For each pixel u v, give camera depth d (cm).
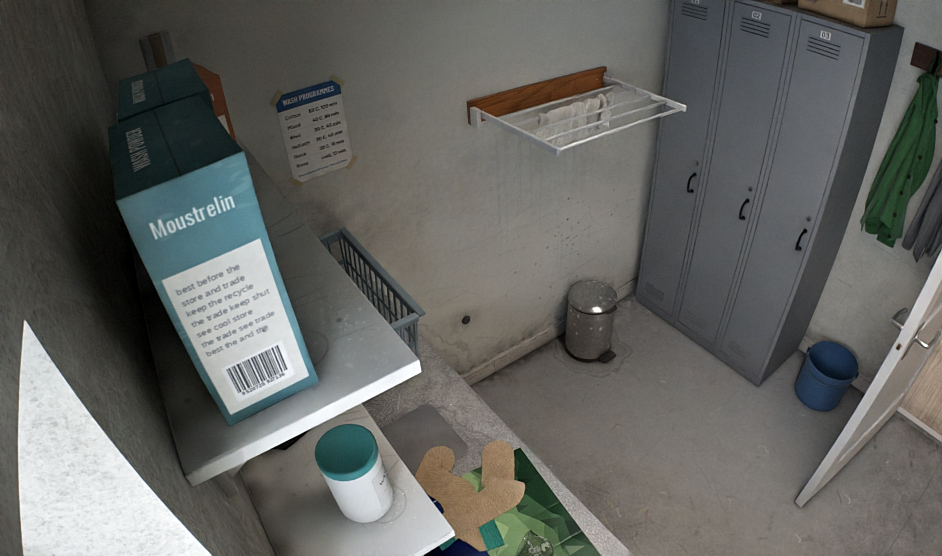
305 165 167.1
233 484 56.9
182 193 33.6
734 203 235.3
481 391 273.4
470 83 189.0
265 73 144.7
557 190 244.4
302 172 167.6
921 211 189.2
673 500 219.3
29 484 24.1
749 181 223.7
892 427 235.5
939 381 254.6
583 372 280.7
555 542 119.3
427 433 145.3
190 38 126.7
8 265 20.9
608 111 201.2
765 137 208.1
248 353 43.0
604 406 262.6
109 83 118.8
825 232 213.1
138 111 45.3
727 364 278.2
